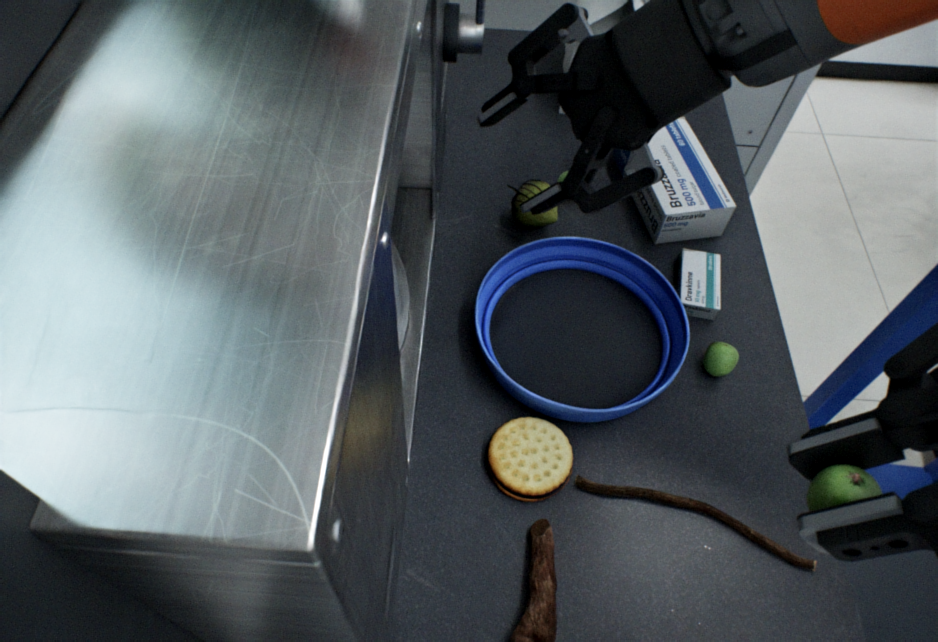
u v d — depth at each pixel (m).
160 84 0.269
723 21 0.376
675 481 0.514
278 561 0.180
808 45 0.372
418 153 0.628
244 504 0.173
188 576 0.198
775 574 0.476
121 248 0.221
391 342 0.316
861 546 0.244
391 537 0.387
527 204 0.511
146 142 0.250
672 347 0.570
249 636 0.280
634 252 0.644
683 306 0.565
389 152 0.262
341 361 0.198
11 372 0.194
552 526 0.492
